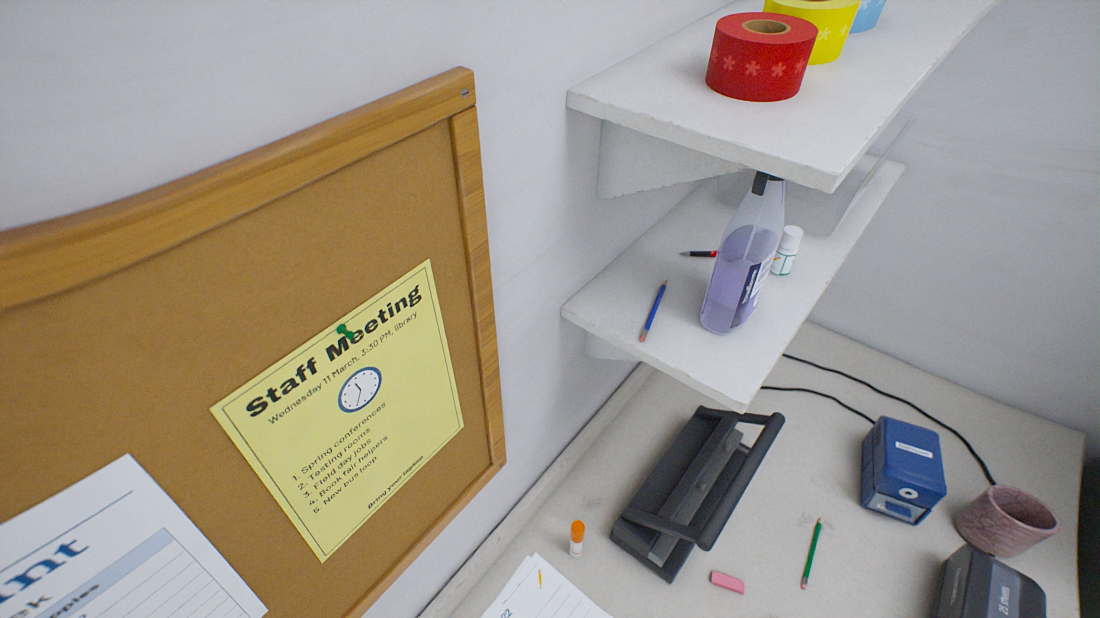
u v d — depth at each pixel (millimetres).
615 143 699
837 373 1341
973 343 1254
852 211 1014
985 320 1215
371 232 461
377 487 628
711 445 1047
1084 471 1261
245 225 373
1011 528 984
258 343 421
